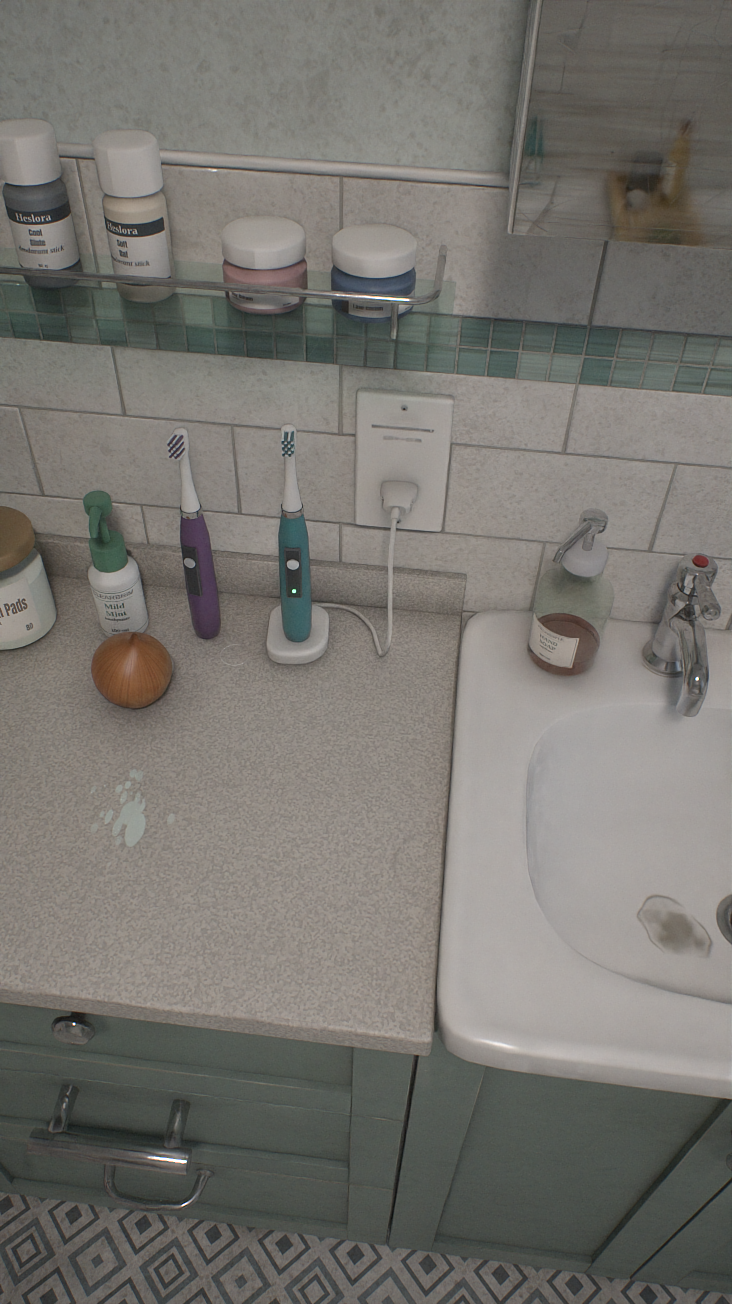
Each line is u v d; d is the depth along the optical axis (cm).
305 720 88.7
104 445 90.3
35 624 93.2
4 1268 128.0
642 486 86.6
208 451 89.4
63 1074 88.9
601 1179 95.2
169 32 65.5
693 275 72.4
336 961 72.2
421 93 66.4
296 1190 111.0
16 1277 127.4
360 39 64.4
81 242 76.2
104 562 88.5
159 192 65.9
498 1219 110.0
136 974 71.1
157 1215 132.9
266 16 64.1
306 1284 127.6
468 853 78.3
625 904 91.2
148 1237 131.0
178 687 91.2
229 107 68.4
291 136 69.4
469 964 71.8
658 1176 92.5
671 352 77.1
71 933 73.3
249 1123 95.4
